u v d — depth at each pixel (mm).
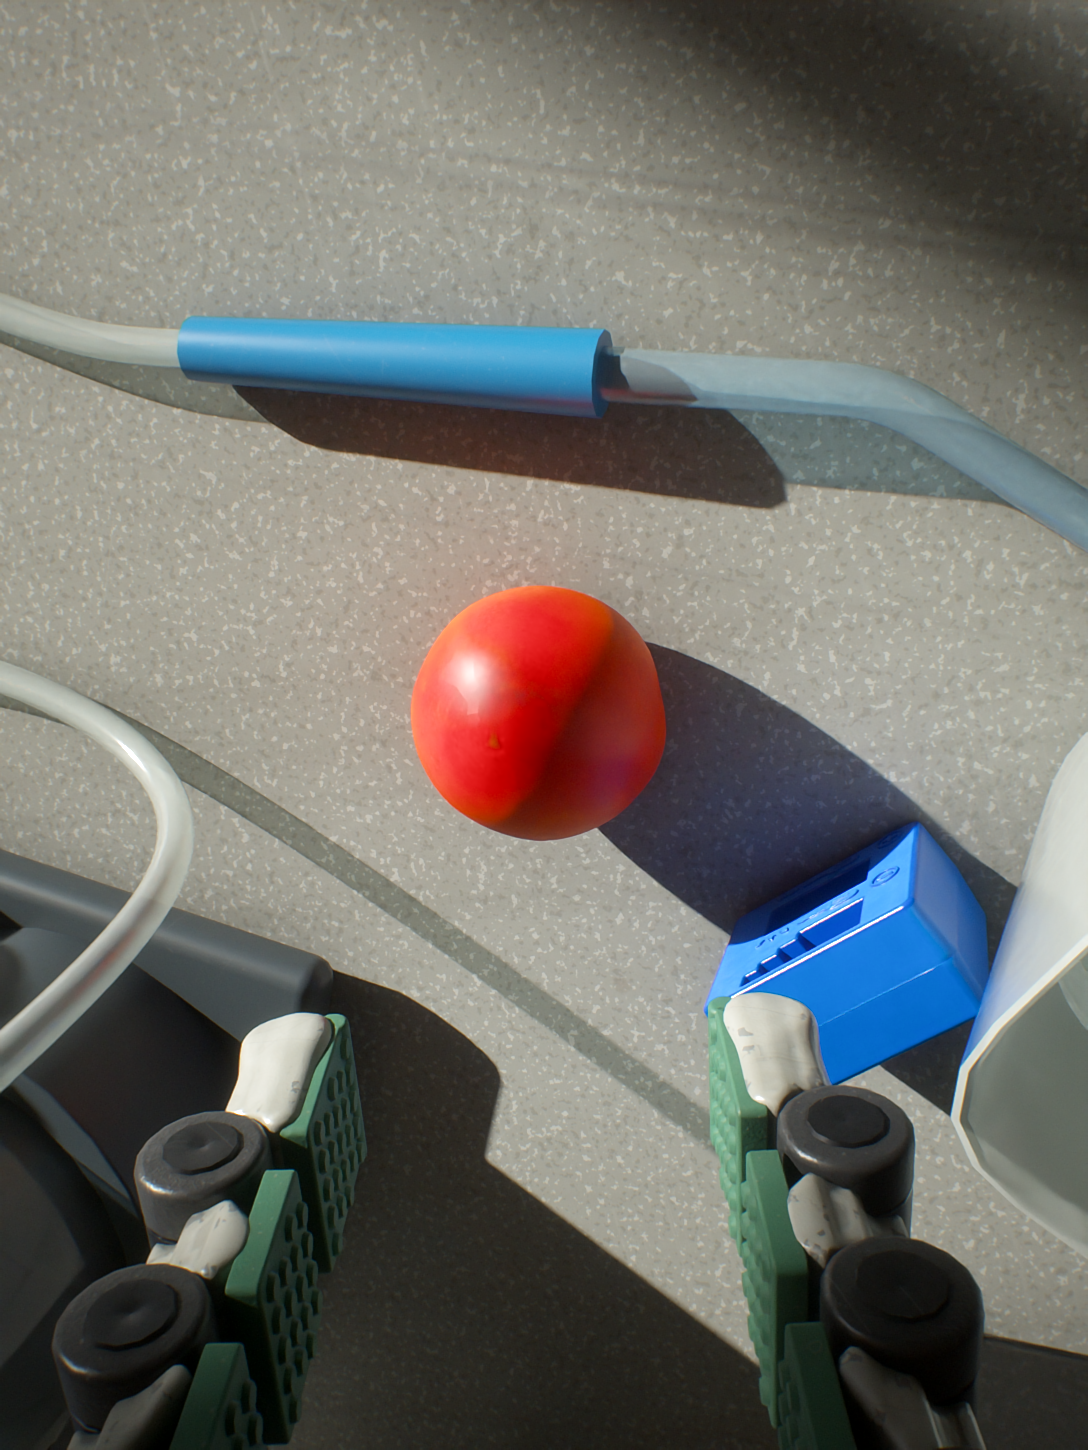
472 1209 377
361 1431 414
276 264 312
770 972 277
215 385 326
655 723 289
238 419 327
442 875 348
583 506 309
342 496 325
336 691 341
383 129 297
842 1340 122
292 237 309
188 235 316
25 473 348
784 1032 163
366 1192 386
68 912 359
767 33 270
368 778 346
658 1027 343
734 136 277
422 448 316
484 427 310
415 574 325
